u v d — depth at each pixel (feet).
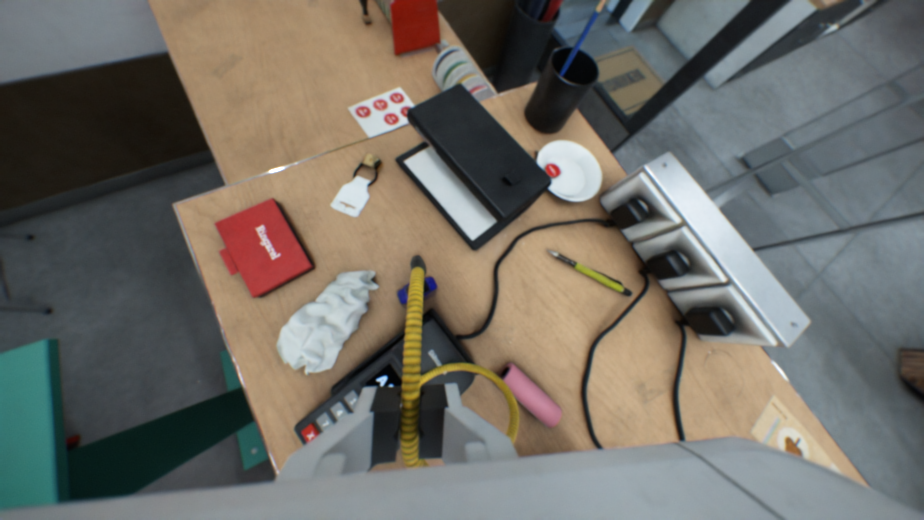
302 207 1.125
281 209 1.084
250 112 1.743
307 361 0.944
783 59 7.840
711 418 1.154
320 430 0.802
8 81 2.379
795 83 7.554
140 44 2.605
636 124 4.597
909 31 10.062
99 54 2.523
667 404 1.139
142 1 2.379
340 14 2.137
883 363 5.072
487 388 1.035
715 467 0.187
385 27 2.179
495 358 1.074
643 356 1.186
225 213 1.064
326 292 1.024
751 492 0.170
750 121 6.652
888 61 8.991
